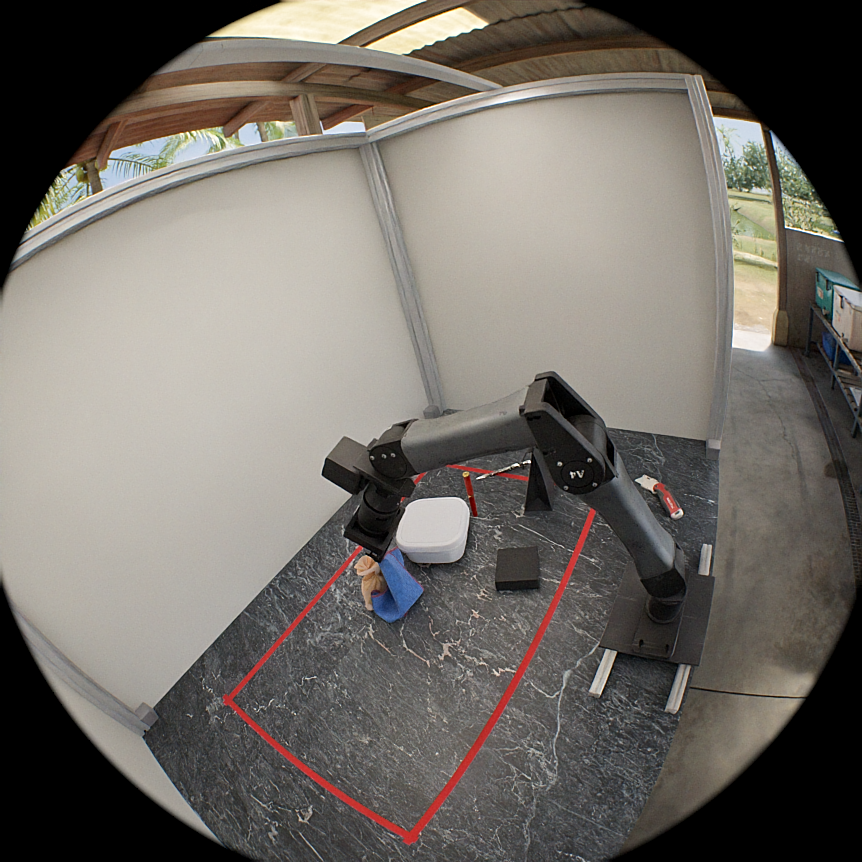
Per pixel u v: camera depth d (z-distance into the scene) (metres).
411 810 0.417
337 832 0.385
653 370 0.918
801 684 0.807
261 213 0.743
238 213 0.697
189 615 0.709
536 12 1.023
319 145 0.774
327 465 0.607
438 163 0.892
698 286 0.734
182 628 0.691
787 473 1.696
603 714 0.486
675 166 0.603
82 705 0.391
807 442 1.802
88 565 0.515
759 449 1.932
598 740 0.451
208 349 0.711
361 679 0.646
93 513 0.530
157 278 0.586
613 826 0.314
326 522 1.041
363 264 1.028
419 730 0.542
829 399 2.011
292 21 0.873
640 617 0.577
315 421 0.975
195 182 0.591
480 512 0.946
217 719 0.583
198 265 0.653
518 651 0.632
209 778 0.462
